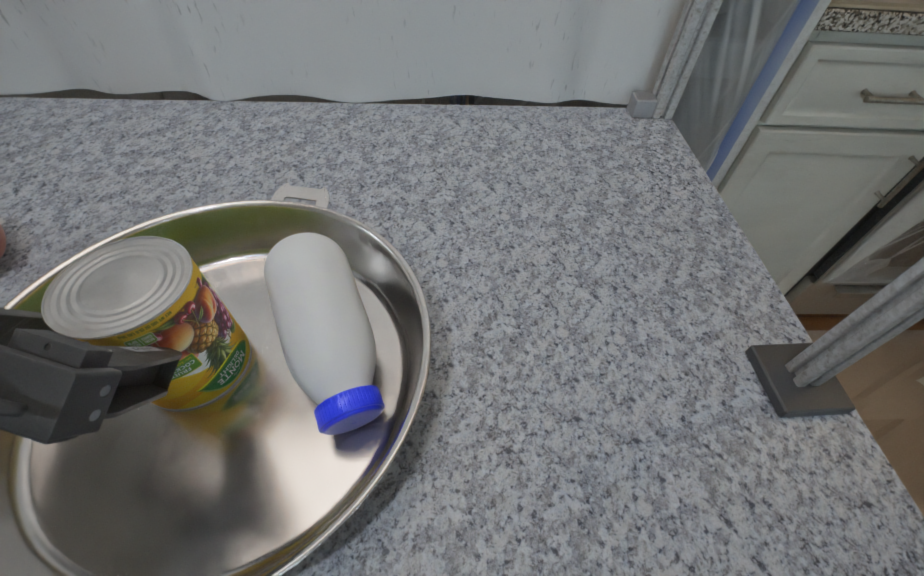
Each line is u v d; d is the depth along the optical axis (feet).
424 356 0.960
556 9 1.747
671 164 1.798
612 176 1.722
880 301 0.911
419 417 1.061
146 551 0.839
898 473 3.706
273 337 1.150
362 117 1.883
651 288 1.366
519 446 1.031
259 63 1.844
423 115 1.922
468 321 1.246
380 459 0.959
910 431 3.955
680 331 1.268
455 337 1.210
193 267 0.880
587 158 1.790
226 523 0.876
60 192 1.480
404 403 1.041
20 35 1.702
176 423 0.995
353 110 1.914
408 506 0.936
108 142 1.668
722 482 1.006
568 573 0.876
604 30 1.851
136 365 0.659
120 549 0.838
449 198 1.580
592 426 1.072
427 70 1.921
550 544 0.906
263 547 0.854
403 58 1.858
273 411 1.026
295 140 1.748
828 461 1.052
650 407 1.113
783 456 1.053
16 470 0.906
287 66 1.865
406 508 0.933
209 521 0.877
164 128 1.747
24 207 1.426
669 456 1.037
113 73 1.820
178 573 0.820
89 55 1.758
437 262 1.381
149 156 1.630
